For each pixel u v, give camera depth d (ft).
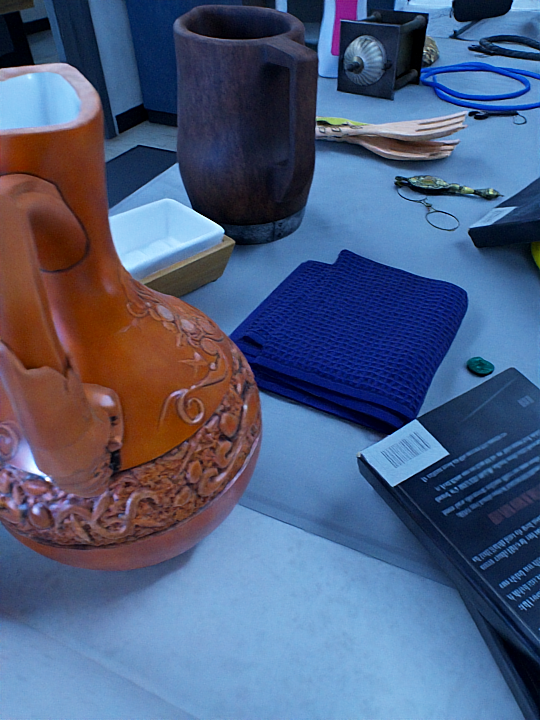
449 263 1.604
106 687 0.729
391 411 1.108
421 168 2.120
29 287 0.473
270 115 1.464
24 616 0.867
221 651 0.821
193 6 9.111
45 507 0.712
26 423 0.528
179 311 0.813
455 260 1.615
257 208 1.600
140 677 0.797
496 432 0.928
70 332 0.680
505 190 1.954
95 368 0.690
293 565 0.919
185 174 1.618
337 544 0.946
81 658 0.797
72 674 0.727
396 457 0.902
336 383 1.163
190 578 0.907
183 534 0.777
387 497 0.885
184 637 0.837
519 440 0.915
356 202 1.918
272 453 1.095
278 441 1.118
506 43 3.564
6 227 0.454
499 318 1.402
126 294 0.712
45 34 17.532
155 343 0.731
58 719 0.592
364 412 1.118
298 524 0.974
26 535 0.756
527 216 1.476
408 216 1.829
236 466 0.806
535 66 3.138
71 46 9.389
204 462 0.753
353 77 2.704
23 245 0.464
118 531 0.723
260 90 1.415
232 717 0.756
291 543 0.949
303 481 1.043
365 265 1.486
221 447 0.767
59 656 0.771
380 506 0.997
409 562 0.915
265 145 1.501
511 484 0.853
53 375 0.505
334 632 0.836
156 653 0.821
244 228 1.656
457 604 0.863
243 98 1.421
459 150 2.243
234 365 0.845
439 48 3.521
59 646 0.810
